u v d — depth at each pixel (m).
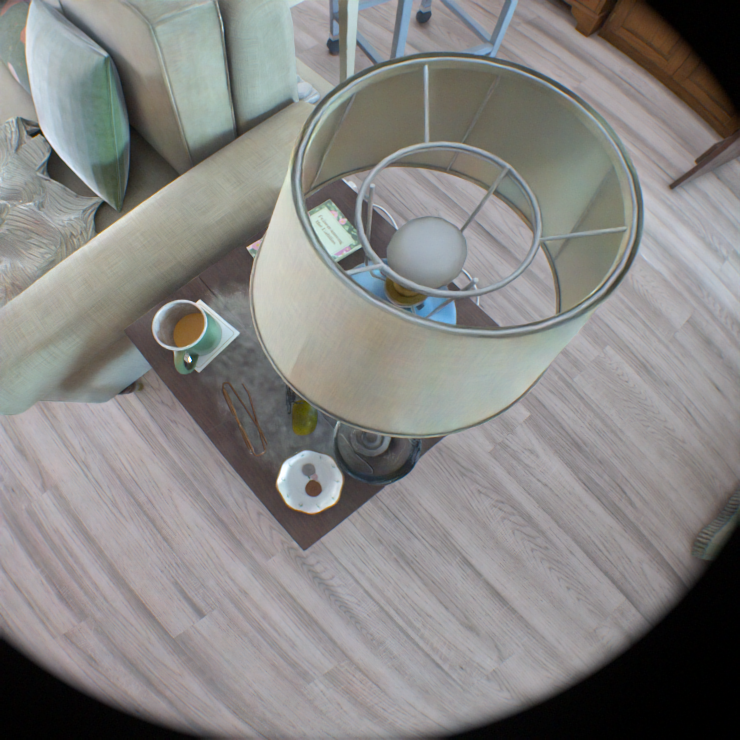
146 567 1.173
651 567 1.108
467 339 0.182
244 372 0.688
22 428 1.293
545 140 0.273
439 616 1.111
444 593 1.128
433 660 1.076
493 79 0.241
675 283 1.341
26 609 1.137
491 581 1.131
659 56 1.470
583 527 1.157
